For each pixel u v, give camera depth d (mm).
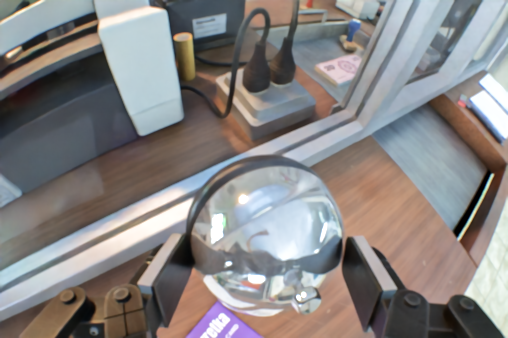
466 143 431
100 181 234
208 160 265
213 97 321
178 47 287
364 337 181
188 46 289
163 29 180
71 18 189
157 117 251
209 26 345
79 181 230
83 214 211
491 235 252
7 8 1062
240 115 275
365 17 583
